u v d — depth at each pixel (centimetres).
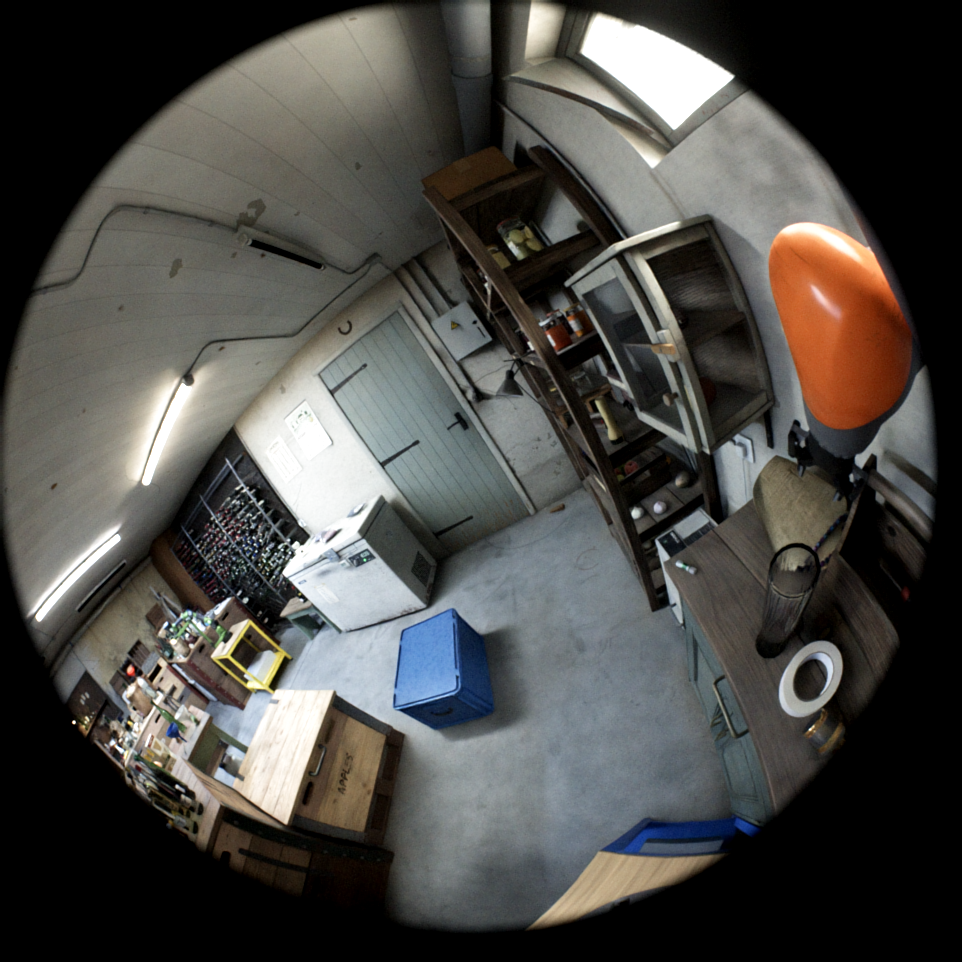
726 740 29.4
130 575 236.8
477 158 67.5
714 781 29.0
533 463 246.3
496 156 66.5
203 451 232.8
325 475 262.6
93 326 30.2
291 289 129.4
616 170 43.2
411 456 250.6
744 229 24.7
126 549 188.0
